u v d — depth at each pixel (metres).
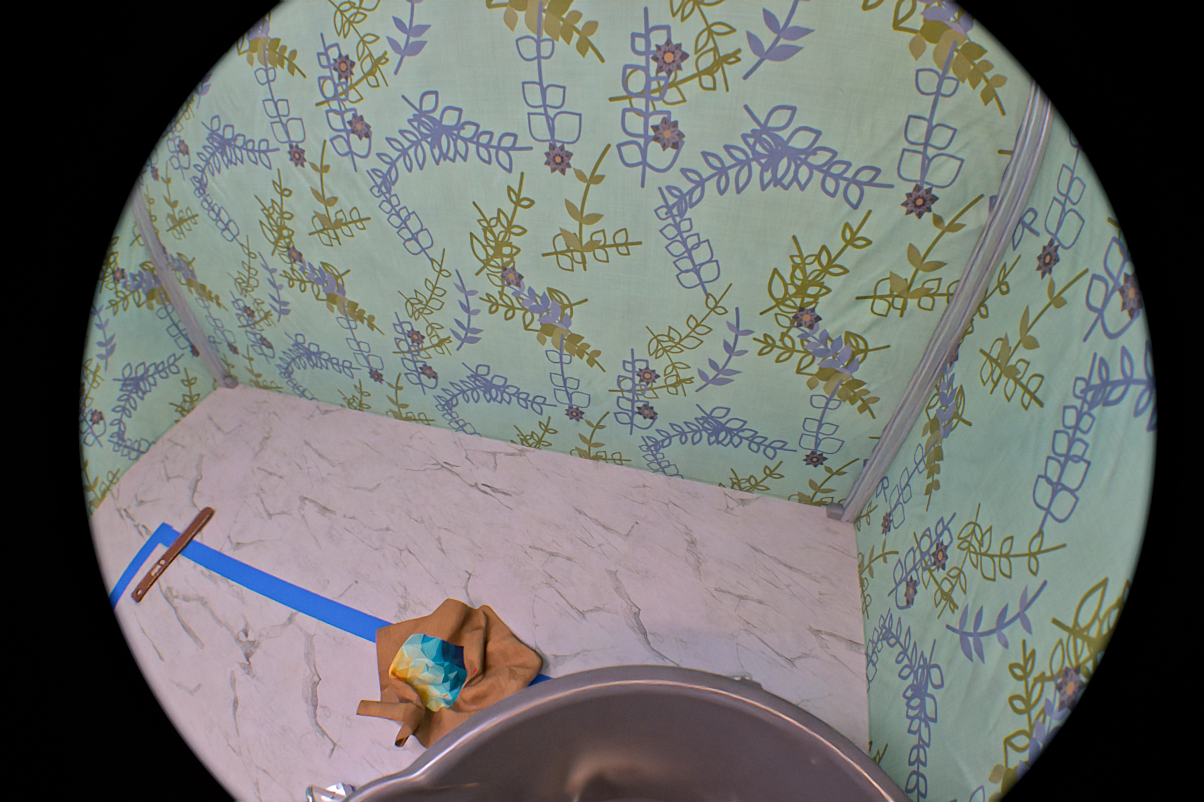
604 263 0.505
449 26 0.379
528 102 0.412
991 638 0.302
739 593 0.572
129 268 0.625
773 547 0.621
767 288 0.476
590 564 0.600
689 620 0.547
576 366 0.612
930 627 0.389
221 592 0.547
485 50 0.388
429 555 0.604
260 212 0.571
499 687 0.452
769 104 0.367
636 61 0.369
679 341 0.546
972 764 0.275
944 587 0.383
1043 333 0.307
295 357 0.758
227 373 0.851
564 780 0.336
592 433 0.691
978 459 0.371
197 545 0.595
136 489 0.660
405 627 0.515
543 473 0.711
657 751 0.327
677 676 0.276
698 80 0.368
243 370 0.829
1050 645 0.240
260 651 0.496
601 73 0.382
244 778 0.390
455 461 0.726
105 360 0.614
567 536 0.630
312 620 0.530
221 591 0.548
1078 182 0.264
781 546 0.622
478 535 0.629
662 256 0.483
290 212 0.560
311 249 0.593
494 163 0.460
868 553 0.573
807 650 0.519
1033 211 0.328
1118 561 0.200
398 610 0.547
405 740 0.412
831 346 0.500
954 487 0.402
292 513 0.645
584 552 0.612
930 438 0.467
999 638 0.293
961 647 0.335
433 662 0.465
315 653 0.501
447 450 0.743
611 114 0.403
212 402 0.823
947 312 0.433
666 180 0.431
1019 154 0.320
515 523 0.644
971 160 0.348
